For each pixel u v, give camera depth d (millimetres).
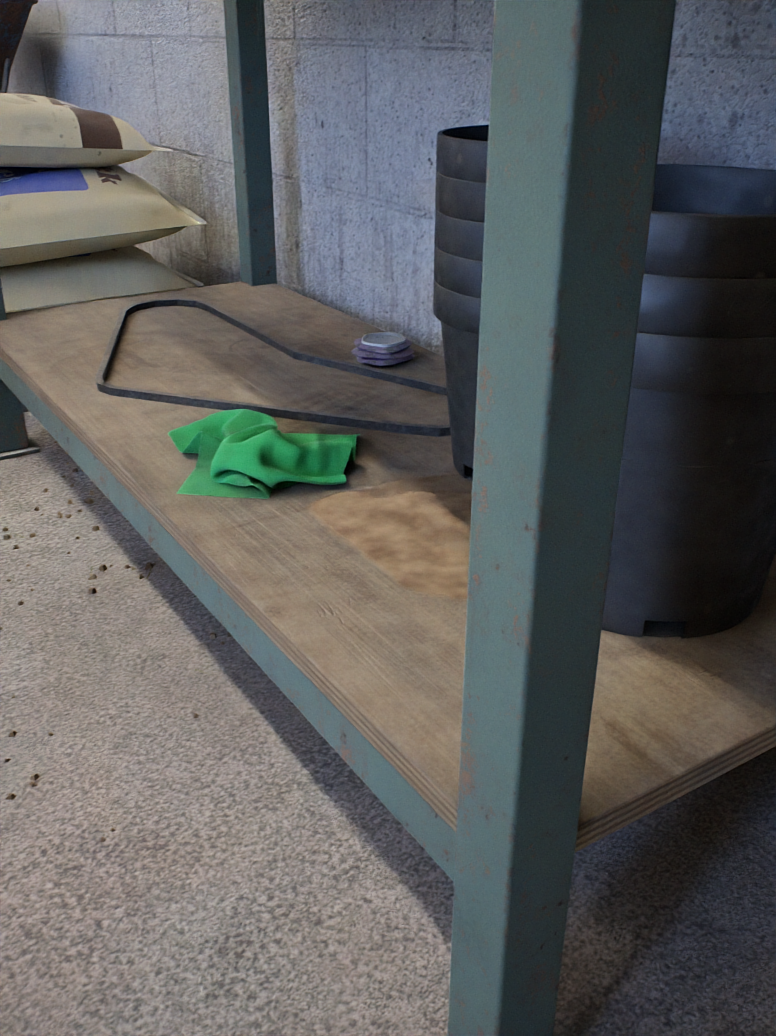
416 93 1261
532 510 396
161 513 844
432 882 733
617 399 393
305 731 891
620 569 642
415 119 1276
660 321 547
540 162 344
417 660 642
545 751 459
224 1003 642
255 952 678
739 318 539
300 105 1514
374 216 1415
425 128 1263
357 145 1407
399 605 703
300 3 1443
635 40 330
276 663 702
